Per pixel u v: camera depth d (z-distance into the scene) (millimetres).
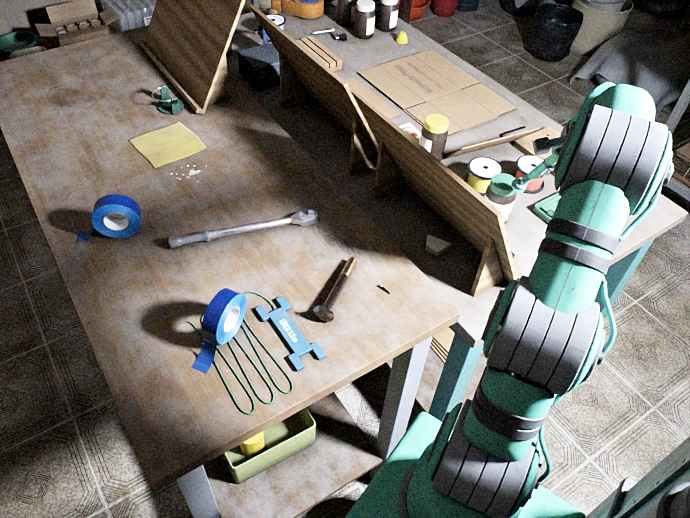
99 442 1770
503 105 1670
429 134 1423
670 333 2131
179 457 877
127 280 1109
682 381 1991
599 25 3413
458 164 1486
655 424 1876
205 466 1512
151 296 1085
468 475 666
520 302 586
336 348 1022
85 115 1474
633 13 4021
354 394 1916
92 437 1780
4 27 3062
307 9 1978
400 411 1343
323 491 1479
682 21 3804
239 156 1380
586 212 579
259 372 980
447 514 731
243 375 978
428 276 1223
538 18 3358
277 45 1486
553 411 1898
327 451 1552
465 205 1055
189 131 1439
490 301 1183
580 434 1845
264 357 1004
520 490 661
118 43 1733
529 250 1286
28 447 1749
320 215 1251
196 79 1502
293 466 1521
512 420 622
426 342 1153
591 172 578
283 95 1604
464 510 718
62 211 1232
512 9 3887
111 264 1135
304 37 1920
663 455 1804
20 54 2891
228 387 958
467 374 1311
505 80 3318
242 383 964
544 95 3225
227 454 1532
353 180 1427
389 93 1690
